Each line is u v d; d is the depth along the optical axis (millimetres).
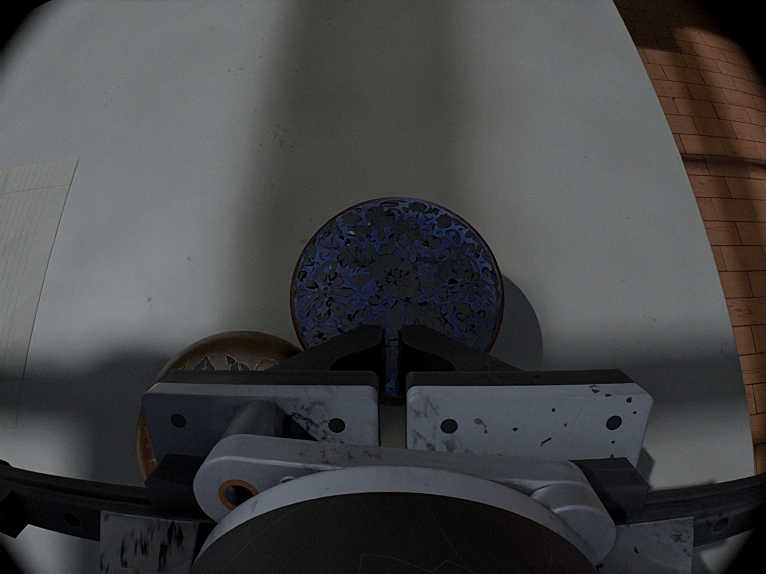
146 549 55
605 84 283
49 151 293
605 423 64
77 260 259
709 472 196
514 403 64
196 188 271
